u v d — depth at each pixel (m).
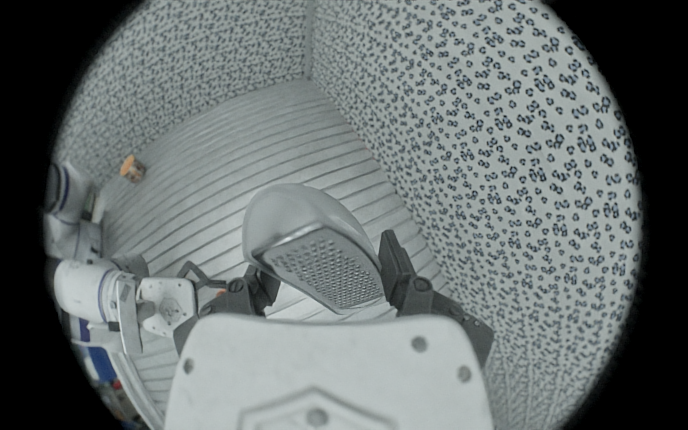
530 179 0.142
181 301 0.166
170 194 0.357
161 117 0.345
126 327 0.062
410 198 0.431
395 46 0.214
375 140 0.450
